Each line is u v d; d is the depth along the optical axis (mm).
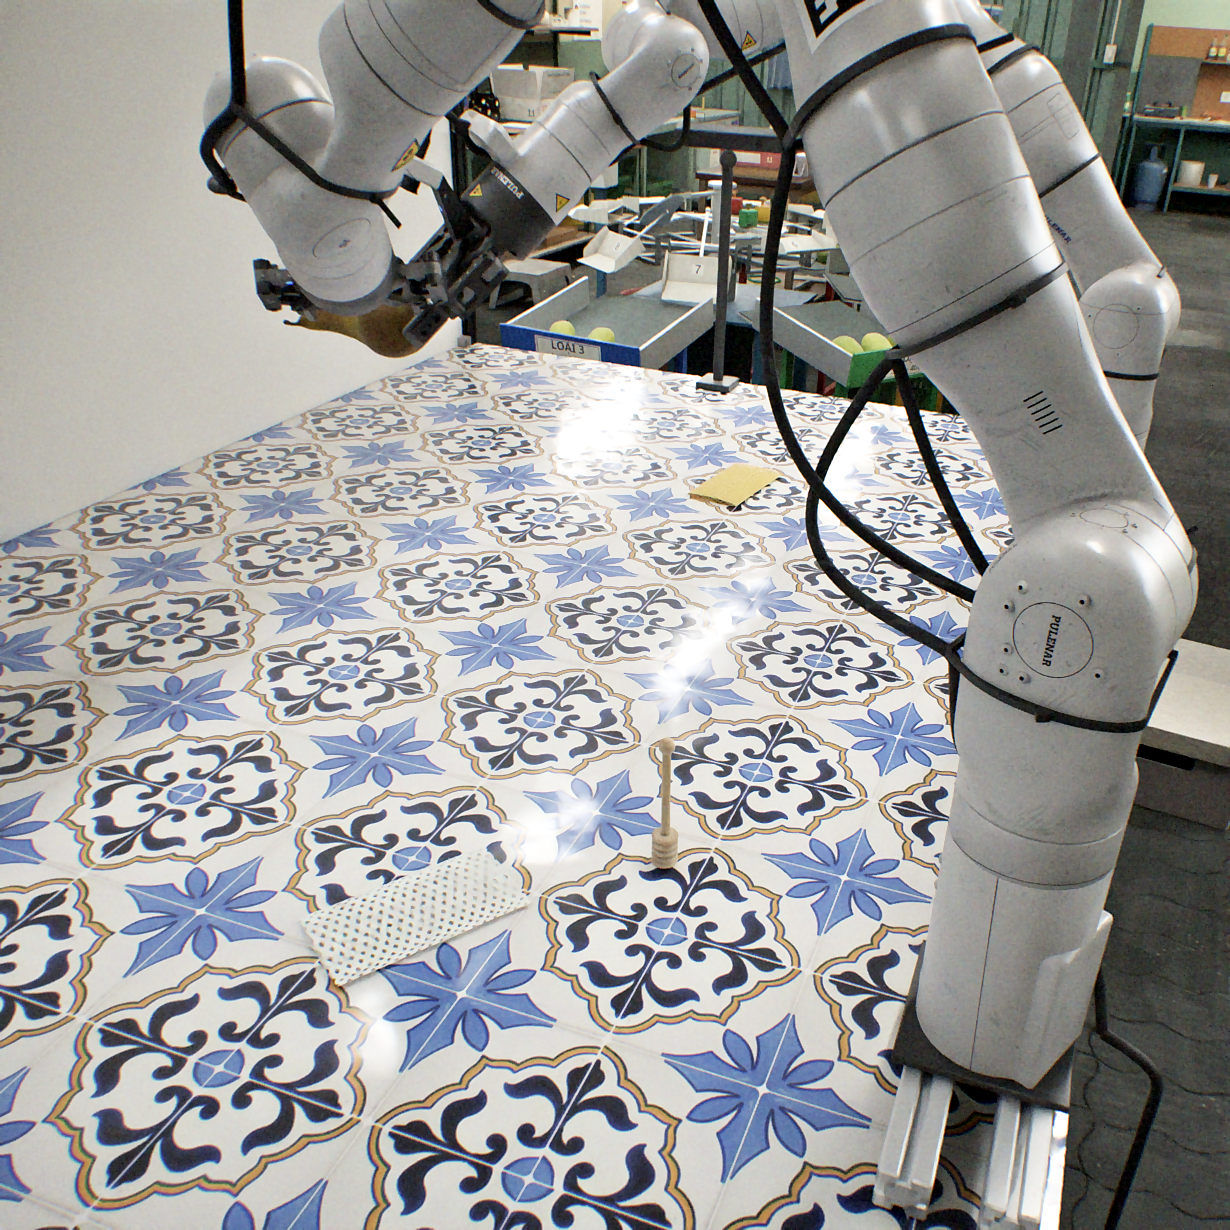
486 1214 603
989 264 502
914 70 489
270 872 825
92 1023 698
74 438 1333
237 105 596
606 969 760
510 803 911
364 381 1841
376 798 908
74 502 1351
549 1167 629
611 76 963
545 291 6422
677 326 3062
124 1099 652
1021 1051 642
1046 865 579
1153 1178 1642
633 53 959
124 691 1023
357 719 1004
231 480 1468
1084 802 554
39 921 770
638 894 826
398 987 737
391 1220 597
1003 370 536
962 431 1812
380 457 1570
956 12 513
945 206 493
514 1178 622
